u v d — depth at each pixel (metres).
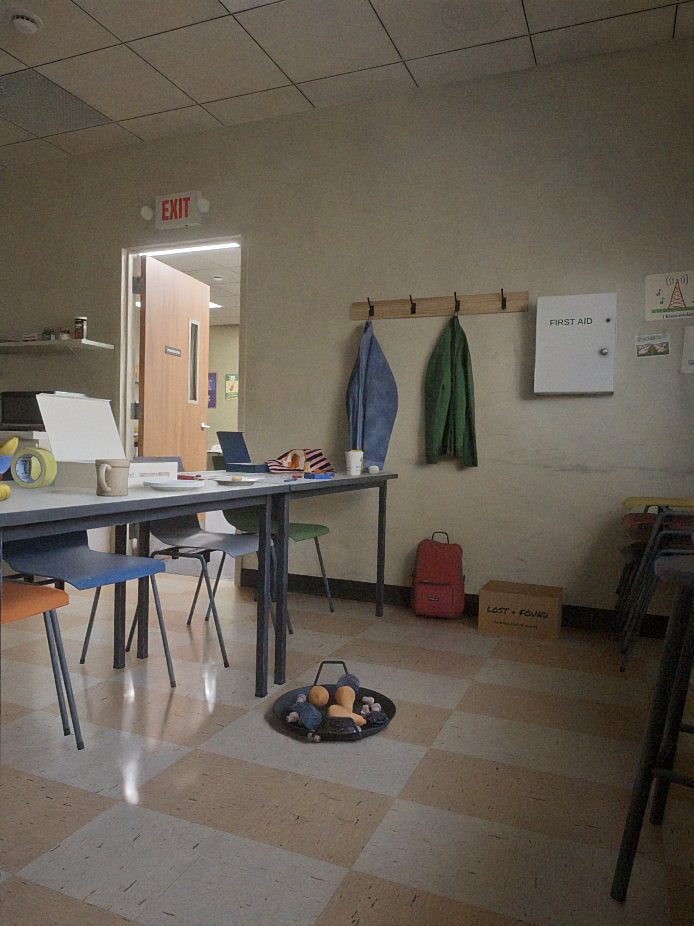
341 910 1.249
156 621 3.191
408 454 3.595
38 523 1.375
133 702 2.206
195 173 4.089
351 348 3.711
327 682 2.437
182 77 3.463
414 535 3.592
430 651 2.837
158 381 4.632
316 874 1.351
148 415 4.527
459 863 1.399
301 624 3.205
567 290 3.256
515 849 1.453
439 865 1.391
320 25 3.001
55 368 4.576
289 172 3.836
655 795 1.555
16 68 3.420
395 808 1.605
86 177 4.428
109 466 1.621
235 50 3.212
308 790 1.677
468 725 2.094
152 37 3.124
